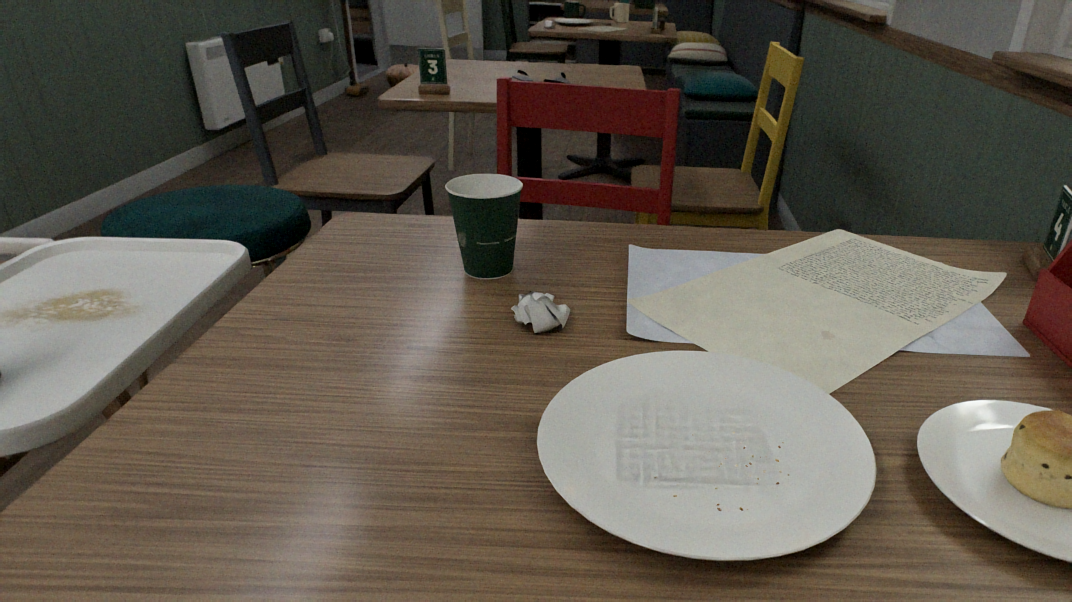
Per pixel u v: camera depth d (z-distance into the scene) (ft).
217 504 1.683
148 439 1.884
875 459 1.939
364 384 2.159
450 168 12.608
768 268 3.064
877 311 2.723
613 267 3.015
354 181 7.038
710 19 21.912
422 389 2.149
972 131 4.959
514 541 1.622
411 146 13.958
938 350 2.489
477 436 1.958
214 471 1.784
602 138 12.572
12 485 5.193
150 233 3.971
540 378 2.231
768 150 10.946
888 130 6.592
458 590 1.492
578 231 3.370
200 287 2.716
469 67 7.493
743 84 11.305
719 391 2.164
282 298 2.638
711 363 2.255
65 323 2.431
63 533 1.584
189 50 11.670
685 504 1.719
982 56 4.886
